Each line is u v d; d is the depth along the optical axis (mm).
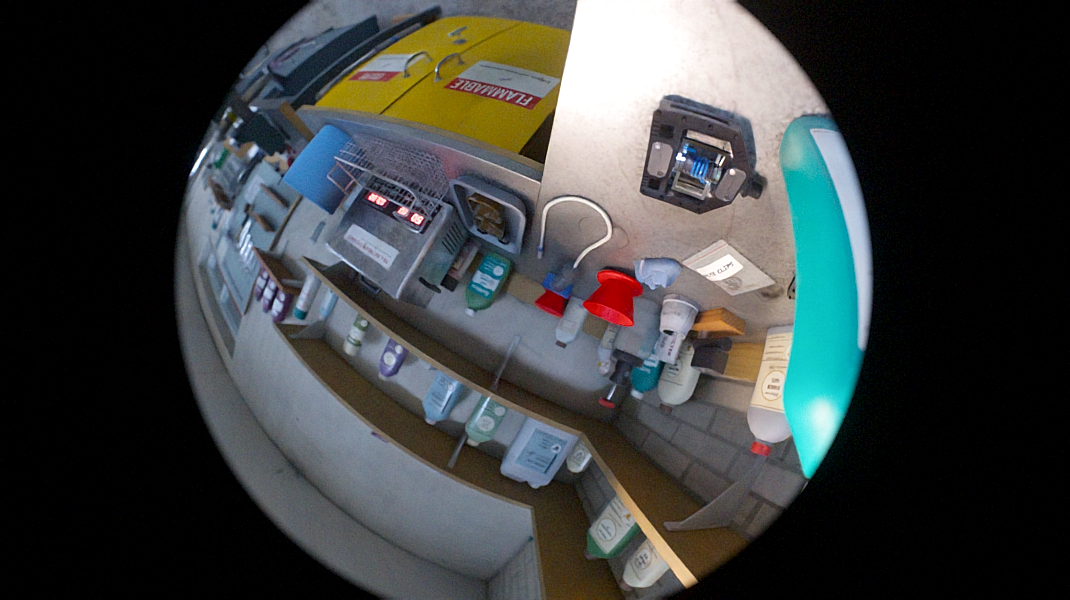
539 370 833
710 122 99
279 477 466
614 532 270
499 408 667
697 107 108
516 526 655
